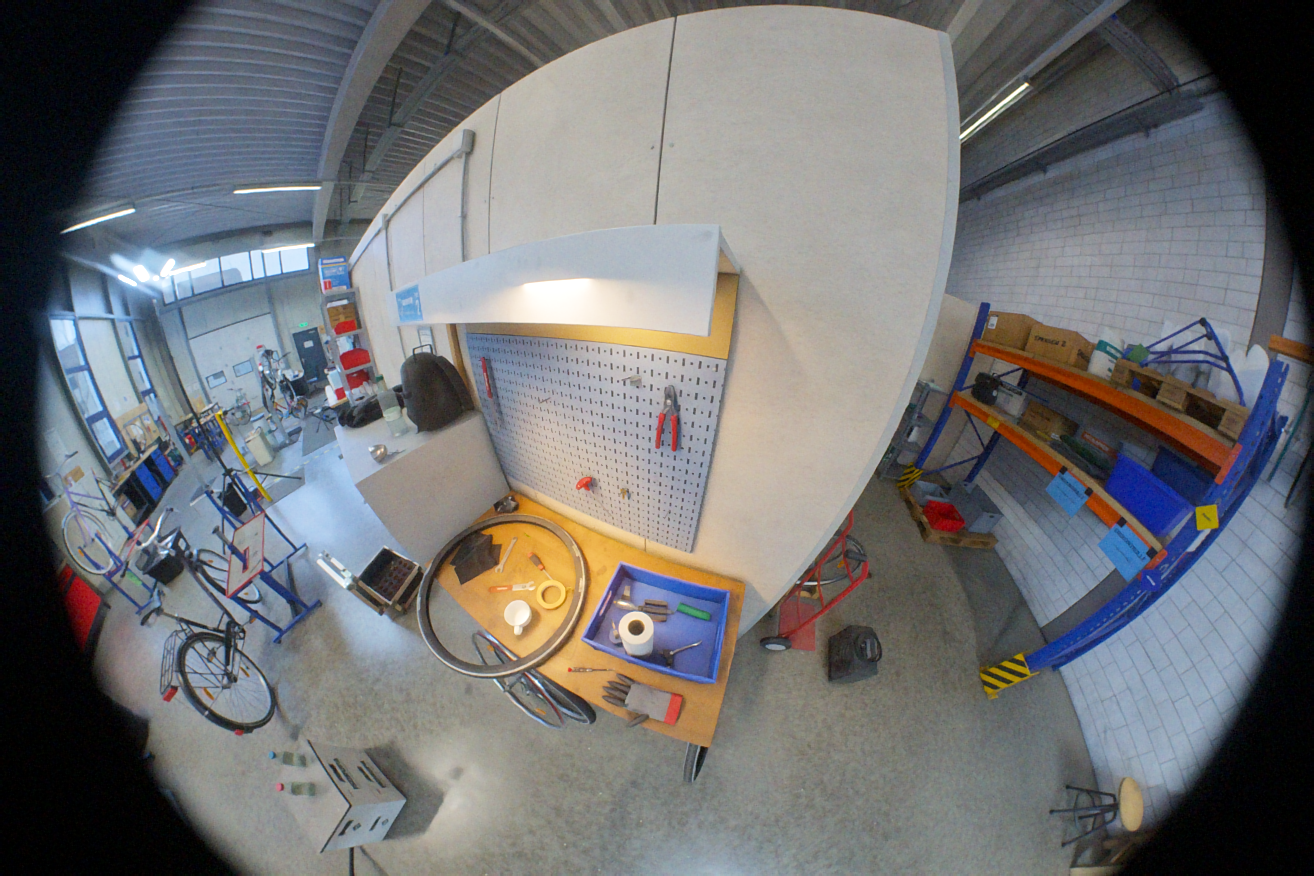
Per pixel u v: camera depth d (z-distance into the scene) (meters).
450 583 0.631
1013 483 1.402
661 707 0.422
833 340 0.432
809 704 0.778
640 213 0.442
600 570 0.837
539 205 0.492
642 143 0.364
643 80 0.282
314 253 2.735
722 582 0.830
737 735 0.678
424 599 0.518
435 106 1.492
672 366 0.559
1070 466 0.501
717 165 0.353
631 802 0.360
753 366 0.513
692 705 0.441
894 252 0.317
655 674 0.521
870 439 0.481
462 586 0.639
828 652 1.044
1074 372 0.507
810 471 0.568
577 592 0.709
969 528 1.566
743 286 0.450
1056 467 0.608
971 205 1.798
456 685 0.656
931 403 2.517
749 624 1.026
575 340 0.617
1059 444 0.642
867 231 0.320
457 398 0.860
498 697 0.690
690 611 0.690
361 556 1.035
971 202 1.776
